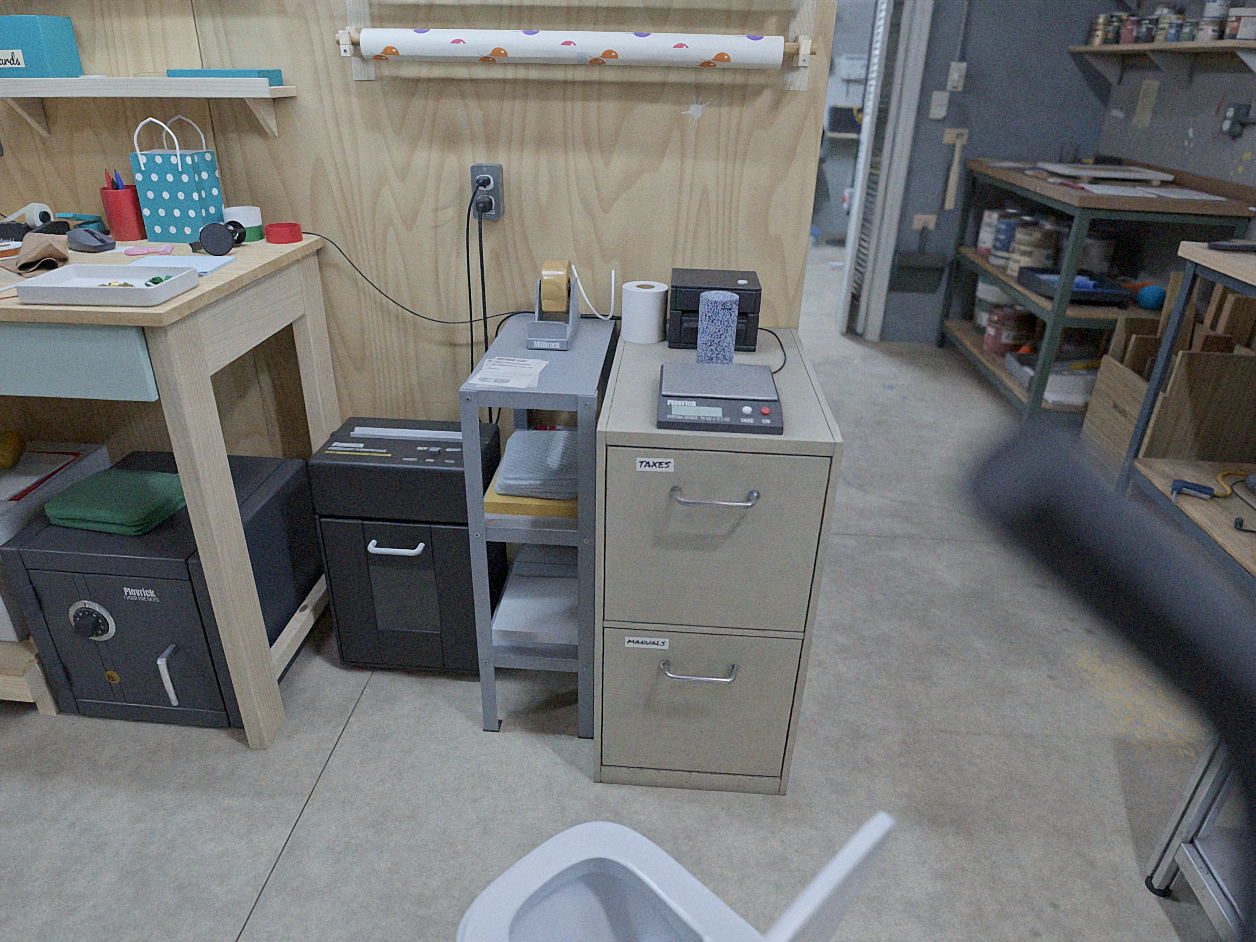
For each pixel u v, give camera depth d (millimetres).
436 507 1590
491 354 1479
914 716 1721
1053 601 2109
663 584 1327
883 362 3819
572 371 1407
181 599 1485
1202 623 163
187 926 1258
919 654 1906
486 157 1603
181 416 1267
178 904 1291
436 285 1728
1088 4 3392
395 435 1661
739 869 1381
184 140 1626
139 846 1385
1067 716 1727
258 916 1278
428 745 1619
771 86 1509
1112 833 1455
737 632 1359
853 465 2814
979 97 3590
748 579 1311
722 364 1376
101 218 1645
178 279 1234
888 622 2016
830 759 1609
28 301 1181
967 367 3786
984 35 3478
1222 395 2419
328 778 1536
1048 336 2846
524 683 1789
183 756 1572
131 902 1290
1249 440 2477
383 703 1722
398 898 1316
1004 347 3465
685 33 1479
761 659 1383
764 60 1413
